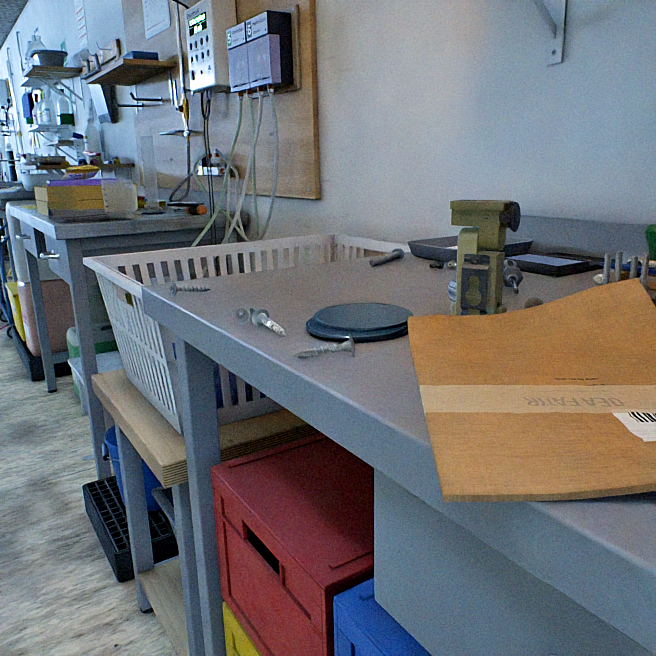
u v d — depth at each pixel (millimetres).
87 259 1198
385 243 1348
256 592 776
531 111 1020
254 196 1763
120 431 1305
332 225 1598
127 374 1263
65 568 1610
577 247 957
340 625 579
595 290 537
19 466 2166
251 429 1024
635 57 859
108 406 1197
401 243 1324
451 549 391
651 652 245
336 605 579
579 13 919
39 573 1592
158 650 1331
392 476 381
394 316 590
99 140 3496
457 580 391
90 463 2176
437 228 1261
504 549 307
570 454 321
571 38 937
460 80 1141
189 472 877
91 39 3357
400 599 453
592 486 285
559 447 329
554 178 1004
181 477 929
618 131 898
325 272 887
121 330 1174
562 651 325
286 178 1728
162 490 1359
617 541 255
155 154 2688
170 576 1388
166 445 972
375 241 1378
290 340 553
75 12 3553
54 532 1770
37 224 1974
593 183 946
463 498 287
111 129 3315
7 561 1644
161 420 1068
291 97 1632
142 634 1377
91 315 3149
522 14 1003
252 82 1646
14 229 2873
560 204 1002
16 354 3472
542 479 296
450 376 441
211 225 1933
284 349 527
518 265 862
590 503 283
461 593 390
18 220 2870
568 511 277
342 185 1528
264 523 703
